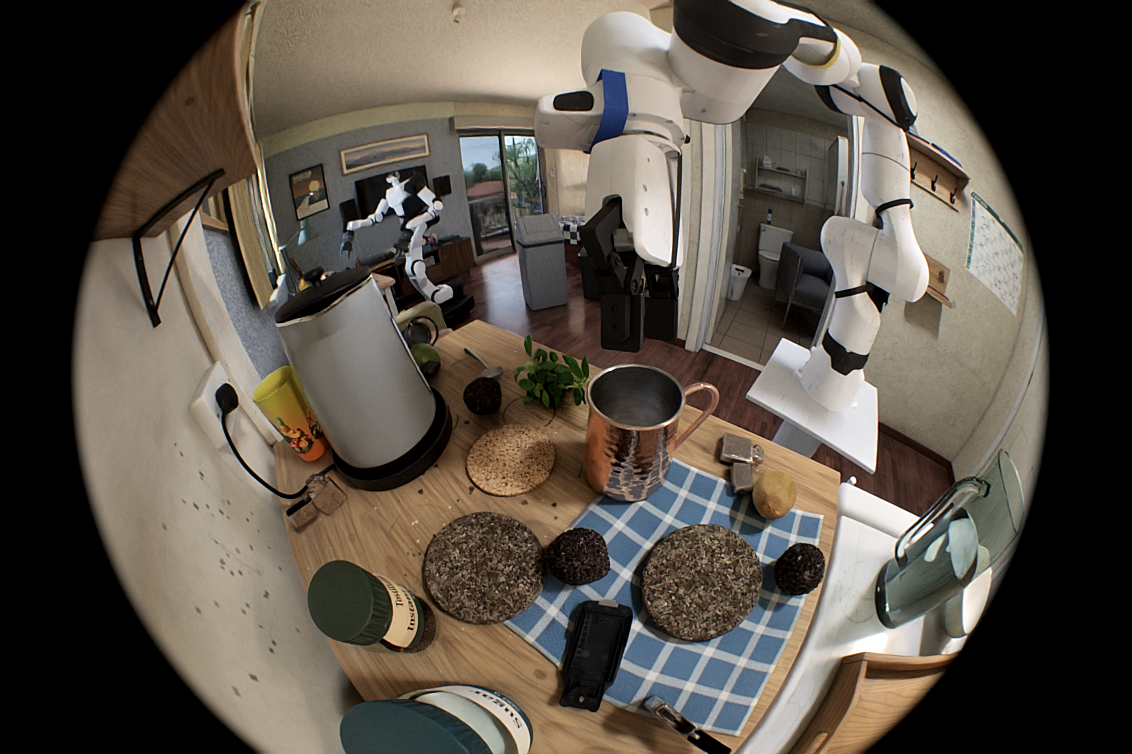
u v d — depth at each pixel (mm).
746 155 2543
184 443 105
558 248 2360
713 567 185
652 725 89
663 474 250
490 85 2510
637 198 166
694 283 1708
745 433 314
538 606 187
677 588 178
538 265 2393
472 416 379
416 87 1960
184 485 82
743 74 107
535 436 338
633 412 305
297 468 299
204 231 225
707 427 331
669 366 1845
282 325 180
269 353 623
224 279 345
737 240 3053
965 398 465
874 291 855
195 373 167
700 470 281
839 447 369
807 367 501
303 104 1147
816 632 117
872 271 287
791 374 551
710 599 163
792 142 2020
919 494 646
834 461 1056
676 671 126
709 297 1732
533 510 267
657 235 186
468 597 182
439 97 2382
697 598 167
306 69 734
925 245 506
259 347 530
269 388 277
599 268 178
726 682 105
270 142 1241
